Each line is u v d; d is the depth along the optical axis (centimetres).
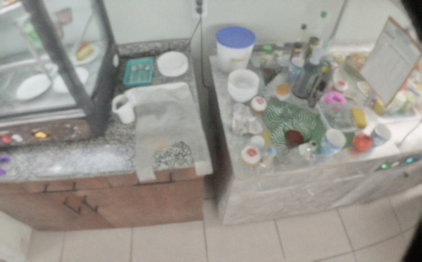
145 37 107.8
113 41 96.9
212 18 103.8
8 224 119.8
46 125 69.4
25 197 87.8
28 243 135.0
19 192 83.5
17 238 125.7
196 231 143.5
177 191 96.1
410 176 113.7
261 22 107.7
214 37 112.1
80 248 136.2
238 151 80.5
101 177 78.8
